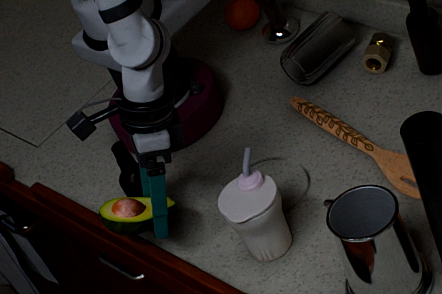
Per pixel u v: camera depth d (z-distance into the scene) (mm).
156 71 1208
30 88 1775
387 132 1393
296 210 1346
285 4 1688
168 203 1338
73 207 1451
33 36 1898
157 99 1223
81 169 1564
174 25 1454
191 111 1494
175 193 1451
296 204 1354
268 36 1619
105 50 1428
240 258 1318
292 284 1258
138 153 1232
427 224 1253
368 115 1430
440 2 1444
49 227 1795
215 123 1533
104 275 1744
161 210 1276
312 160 1404
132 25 1163
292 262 1283
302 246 1297
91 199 1505
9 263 1927
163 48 1191
